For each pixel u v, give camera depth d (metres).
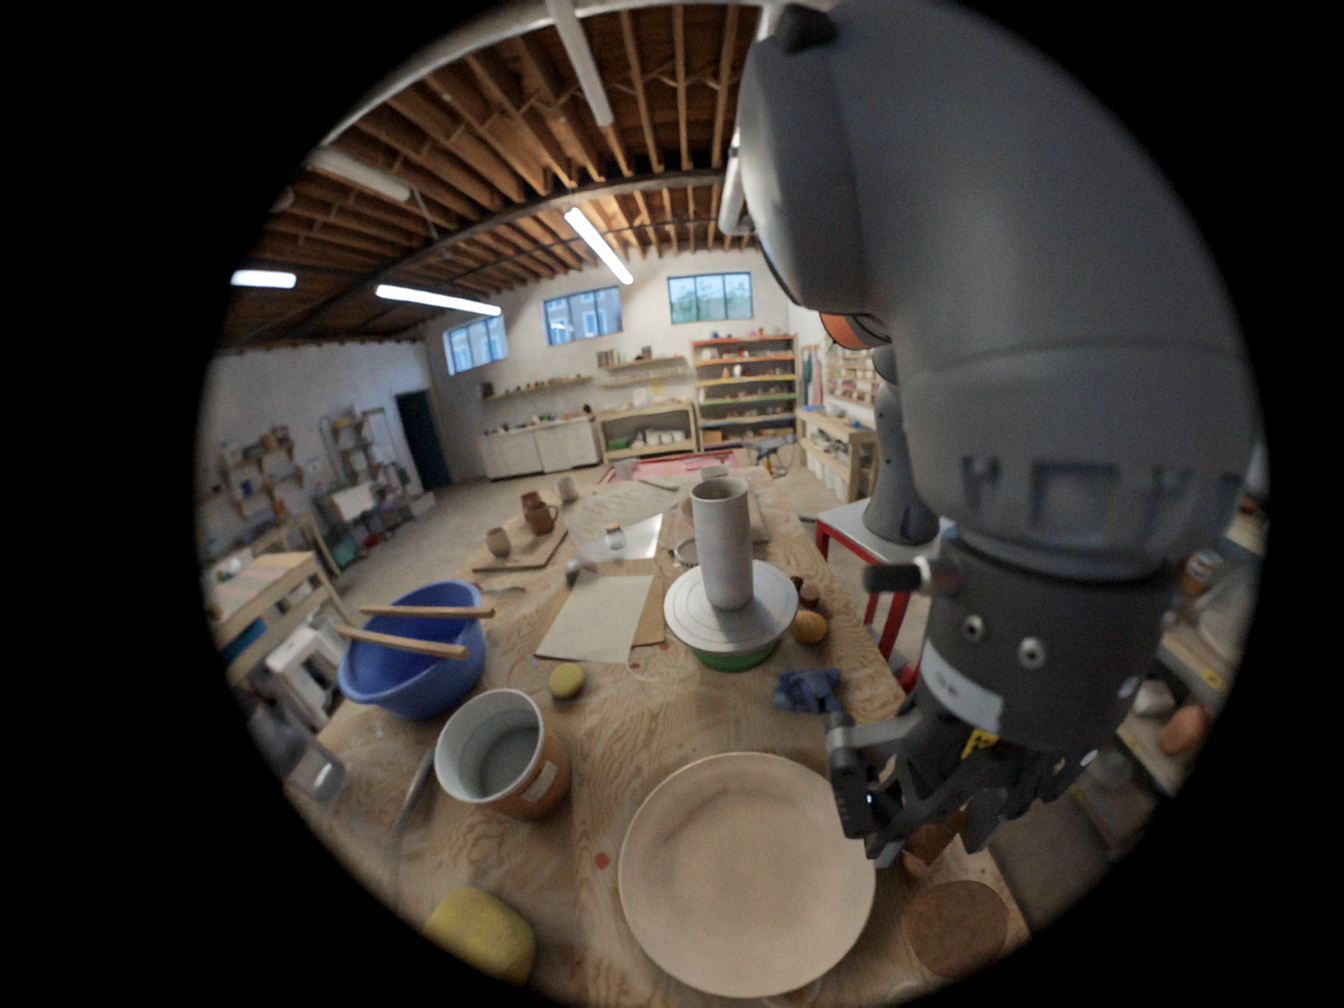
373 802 0.175
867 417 2.904
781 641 0.558
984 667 0.055
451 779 0.212
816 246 0.063
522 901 0.144
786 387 5.366
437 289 3.044
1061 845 0.346
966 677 0.060
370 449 2.868
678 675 0.501
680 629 0.479
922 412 0.066
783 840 0.233
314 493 2.056
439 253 2.122
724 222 2.631
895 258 0.057
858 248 0.061
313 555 0.889
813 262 0.069
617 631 0.598
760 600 0.531
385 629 0.430
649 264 4.295
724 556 0.454
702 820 0.262
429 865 0.138
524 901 0.145
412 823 0.179
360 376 2.754
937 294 0.050
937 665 0.072
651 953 0.110
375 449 2.940
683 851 0.226
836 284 0.075
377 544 2.798
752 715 0.420
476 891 0.123
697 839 0.240
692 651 0.552
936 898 0.054
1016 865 0.372
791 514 1.039
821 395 3.927
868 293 0.076
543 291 4.211
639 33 0.671
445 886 0.123
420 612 0.428
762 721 0.409
